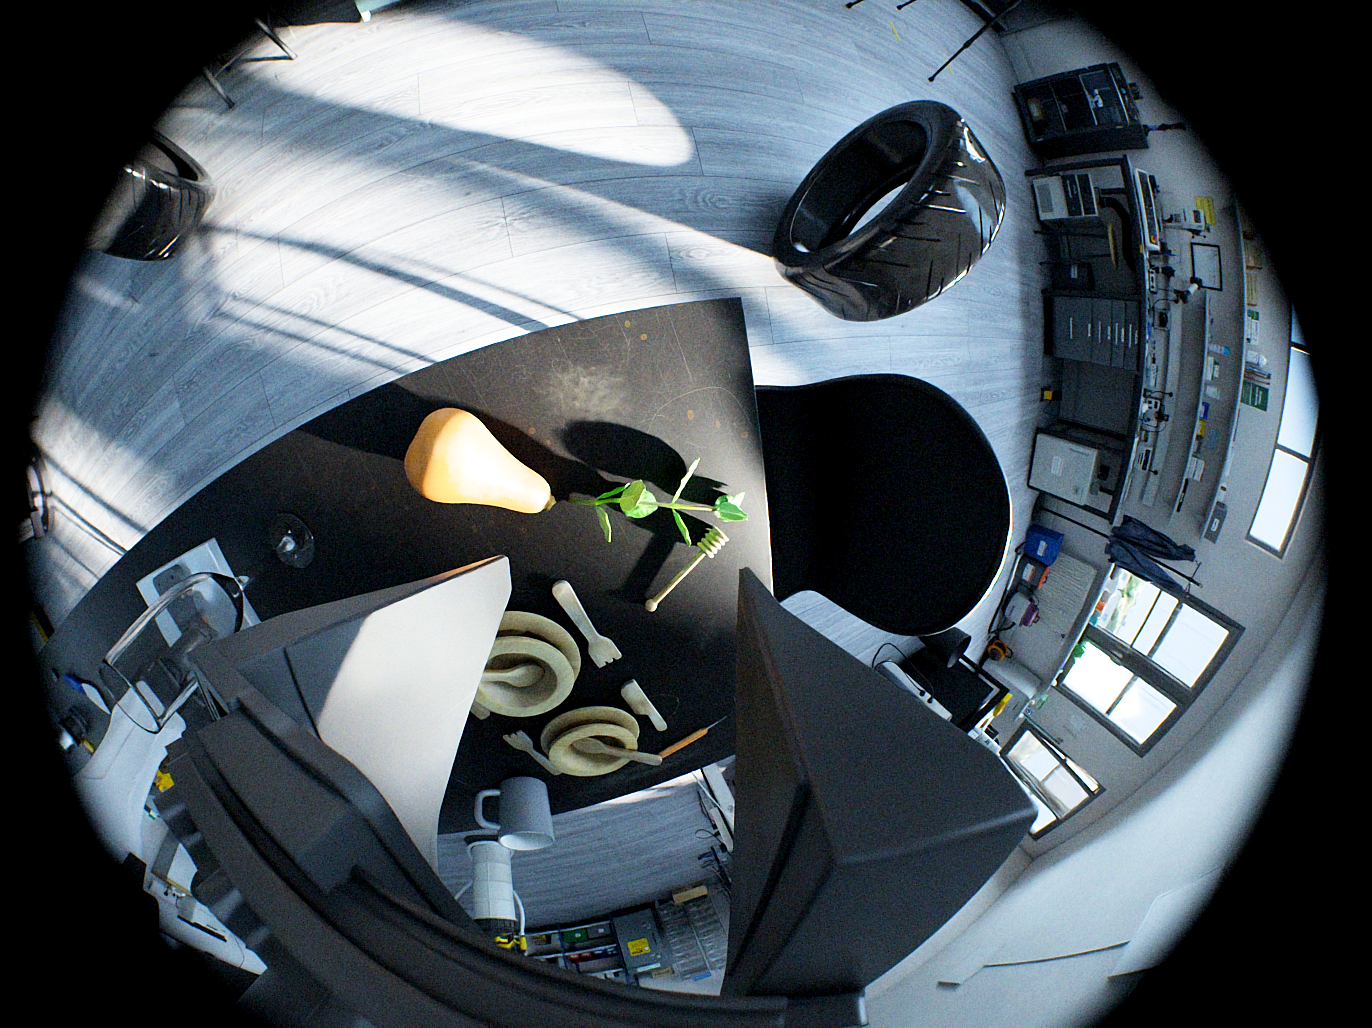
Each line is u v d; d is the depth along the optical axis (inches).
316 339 24.29
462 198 24.34
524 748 15.42
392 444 9.26
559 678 12.94
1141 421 43.70
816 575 29.56
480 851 59.94
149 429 15.12
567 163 26.03
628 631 14.80
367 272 23.93
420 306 27.75
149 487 17.04
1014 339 57.19
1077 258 41.34
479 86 18.02
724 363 11.78
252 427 23.91
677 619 15.37
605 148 26.28
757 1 17.11
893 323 45.60
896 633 23.58
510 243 28.29
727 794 62.21
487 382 9.66
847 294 26.76
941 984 43.19
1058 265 52.63
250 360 21.17
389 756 2.10
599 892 101.44
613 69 21.16
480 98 18.94
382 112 15.36
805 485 26.93
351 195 19.15
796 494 27.58
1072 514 83.11
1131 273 35.25
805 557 29.70
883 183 28.97
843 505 25.08
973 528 17.02
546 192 26.95
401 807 2.06
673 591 14.73
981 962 39.27
